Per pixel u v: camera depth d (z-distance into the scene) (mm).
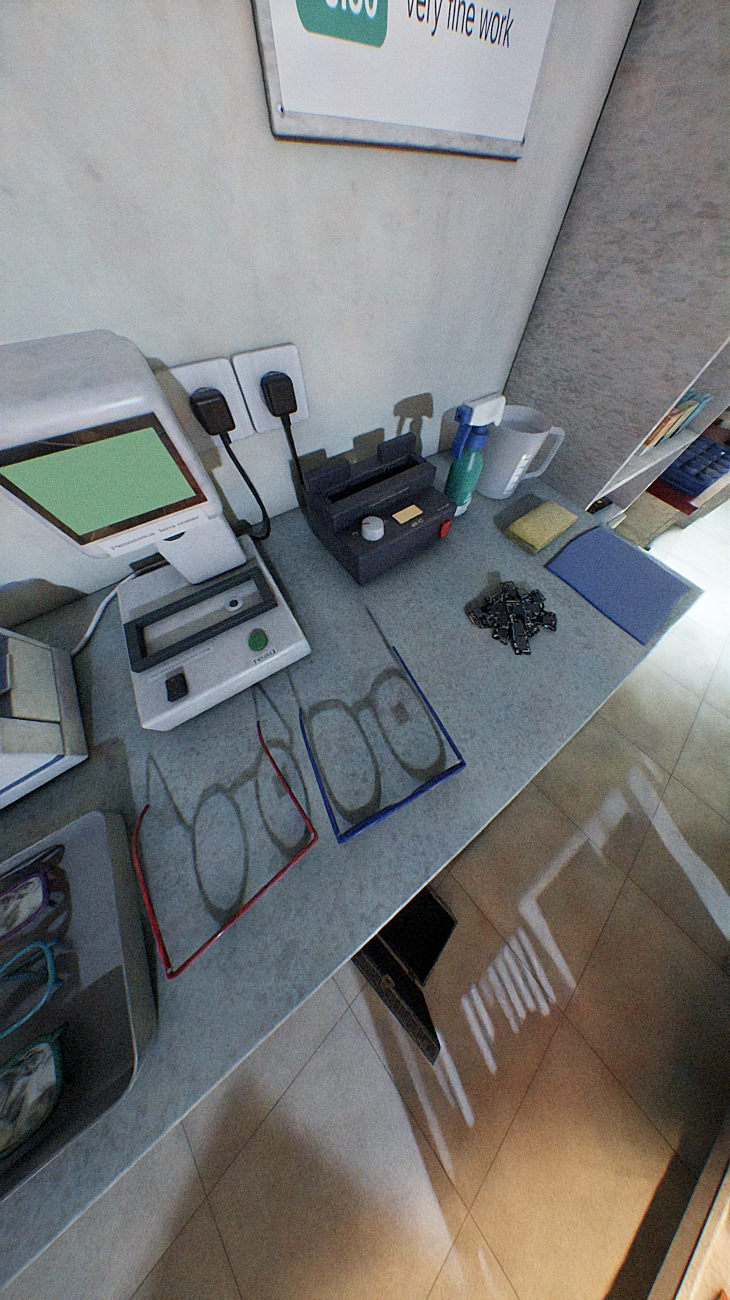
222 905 227
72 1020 190
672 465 935
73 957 206
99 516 158
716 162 266
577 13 240
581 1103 642
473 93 238
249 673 293
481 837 922
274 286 269
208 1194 570
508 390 556
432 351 416
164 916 222
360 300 318
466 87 233
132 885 227
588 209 350
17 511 282
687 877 869
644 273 340
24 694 251
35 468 128
